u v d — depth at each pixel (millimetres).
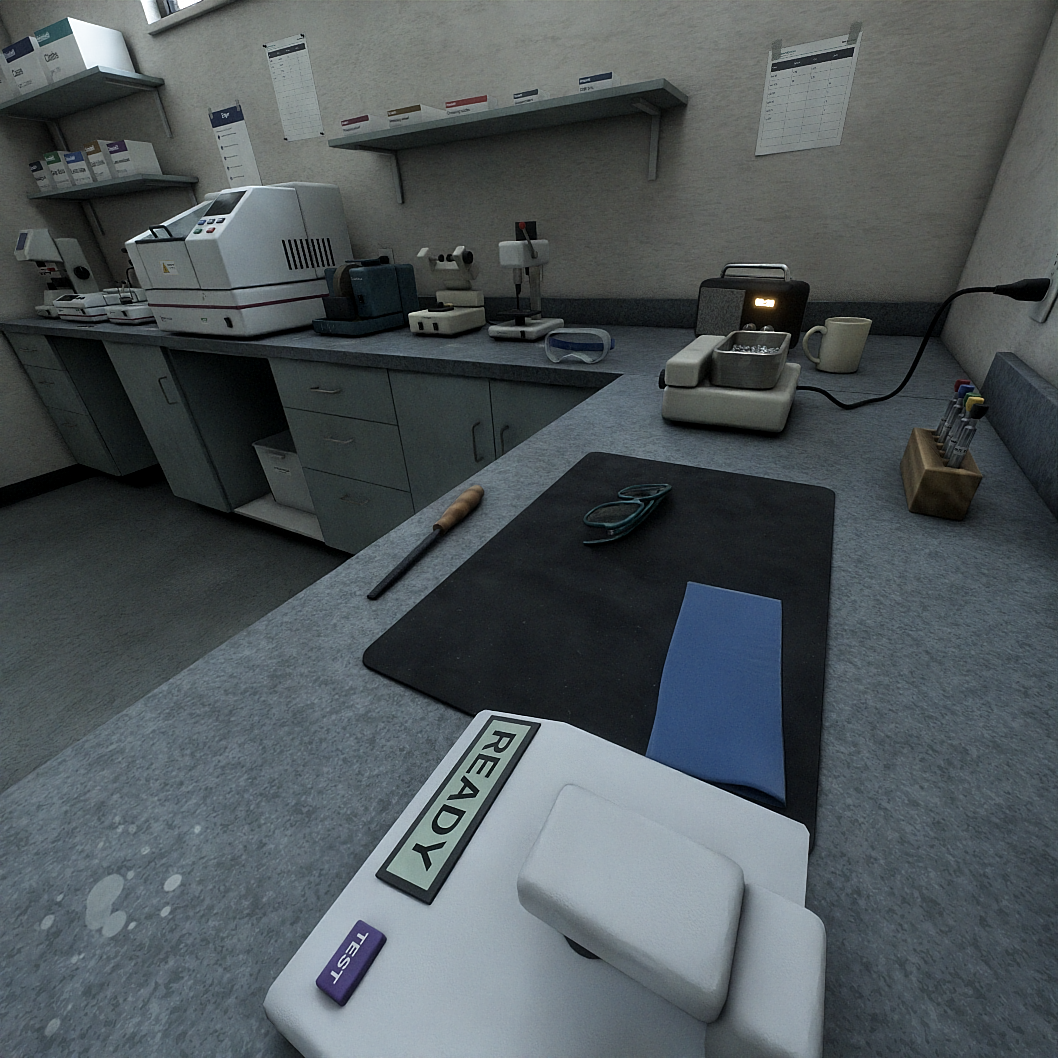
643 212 1445
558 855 157
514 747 249
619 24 1274
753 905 150
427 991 166
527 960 172
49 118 2484
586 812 169
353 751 297
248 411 2273
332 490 1819
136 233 2623
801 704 308
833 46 1112
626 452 681
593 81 1237
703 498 549
